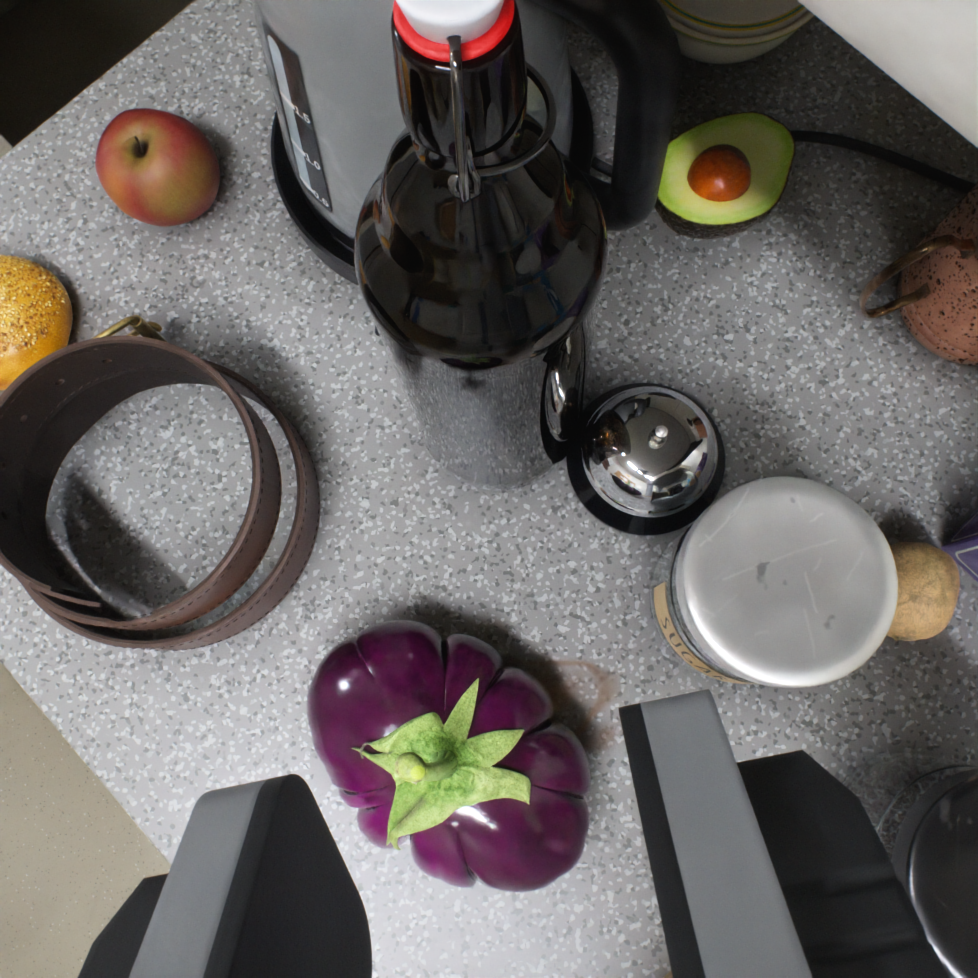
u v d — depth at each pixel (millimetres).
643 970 444
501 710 407
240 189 533
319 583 486
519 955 447
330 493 495
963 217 432
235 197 532
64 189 536
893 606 372
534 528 488
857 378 500
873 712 465
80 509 497
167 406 507
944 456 490
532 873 399
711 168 473
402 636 423
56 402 446
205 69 549
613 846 456
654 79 335
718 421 497
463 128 210
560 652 475
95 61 1592
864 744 462
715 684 470
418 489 494
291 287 520
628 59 330
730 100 535
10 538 419
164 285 522
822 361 502
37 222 532
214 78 548
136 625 413
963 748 460
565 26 415
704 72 540
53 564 466
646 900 450
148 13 1608
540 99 413
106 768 470
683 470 449
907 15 55
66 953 1305
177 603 407
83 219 532
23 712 1374
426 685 405
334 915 71
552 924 449
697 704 63
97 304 521
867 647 369
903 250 514
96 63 1591
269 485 426
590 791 461
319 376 509
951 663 469
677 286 513
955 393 497
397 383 507
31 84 1587
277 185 508
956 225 439
